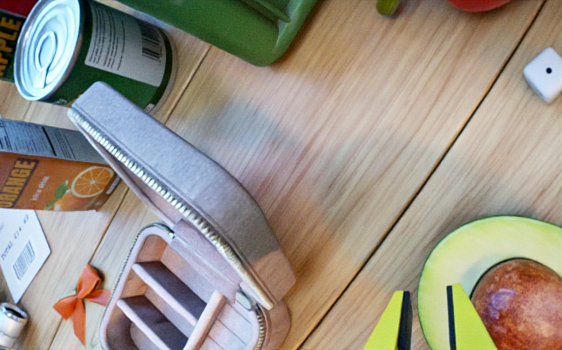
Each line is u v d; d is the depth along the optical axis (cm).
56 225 36.2
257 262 18.0
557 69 18.5
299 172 26.2
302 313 25.4
